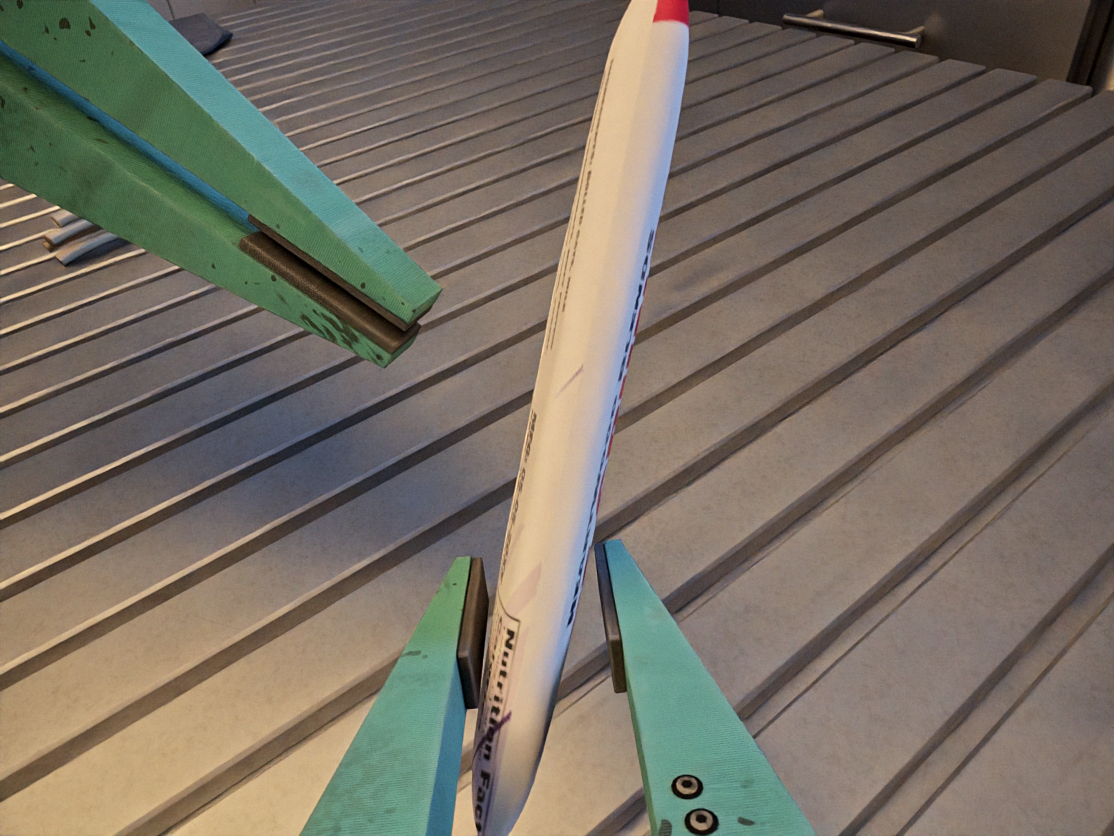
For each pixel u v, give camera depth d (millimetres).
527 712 123
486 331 407
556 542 118
